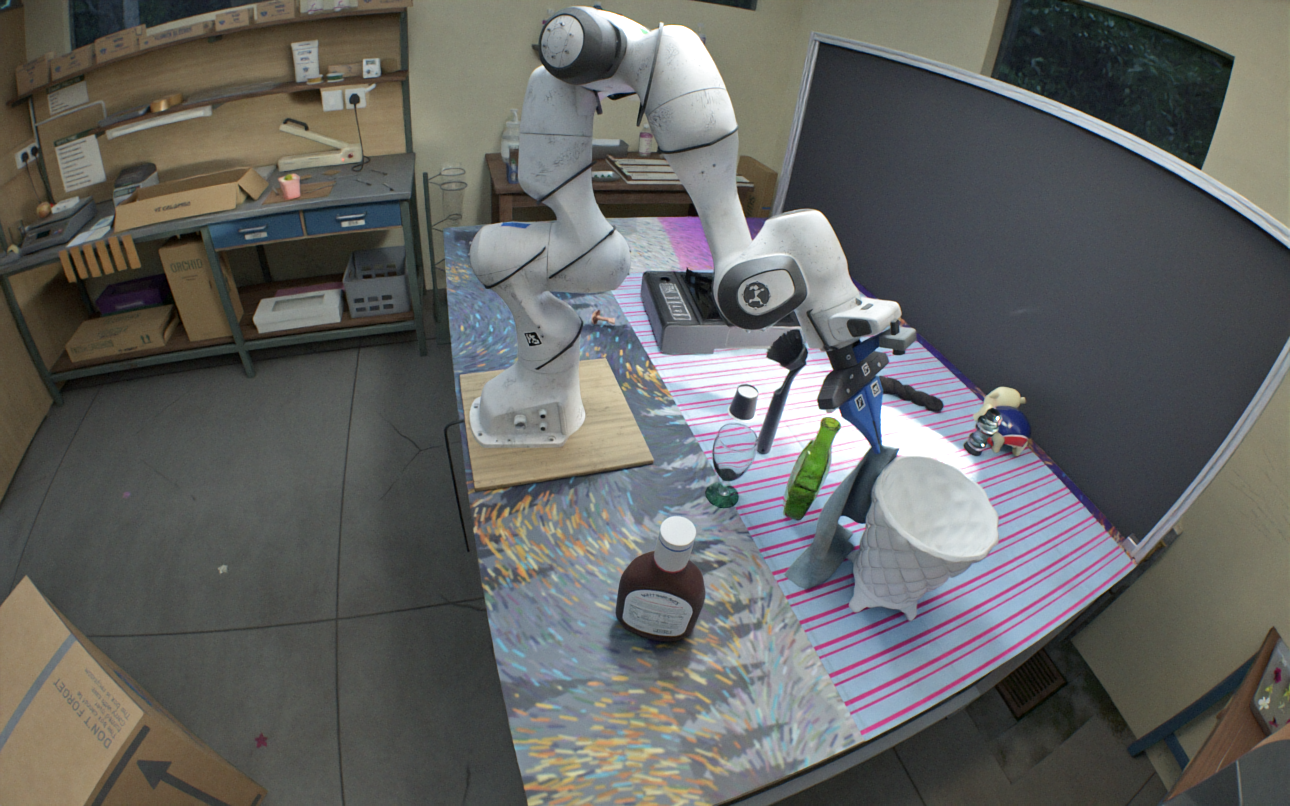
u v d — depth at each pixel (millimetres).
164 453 1911
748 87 2940
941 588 838
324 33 2029
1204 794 314
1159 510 862
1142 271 857
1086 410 1034
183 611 1418
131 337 2042
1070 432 1081
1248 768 277
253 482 1888
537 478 939
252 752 1149
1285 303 556
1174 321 803
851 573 854
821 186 1851
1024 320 1173
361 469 2027
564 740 613
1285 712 637
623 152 2802
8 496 1506
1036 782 1251
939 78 1260
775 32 2754
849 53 1564
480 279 835
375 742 1263
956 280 1363
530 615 748
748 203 3069
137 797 645
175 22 1719
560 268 816
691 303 1321
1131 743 1296
